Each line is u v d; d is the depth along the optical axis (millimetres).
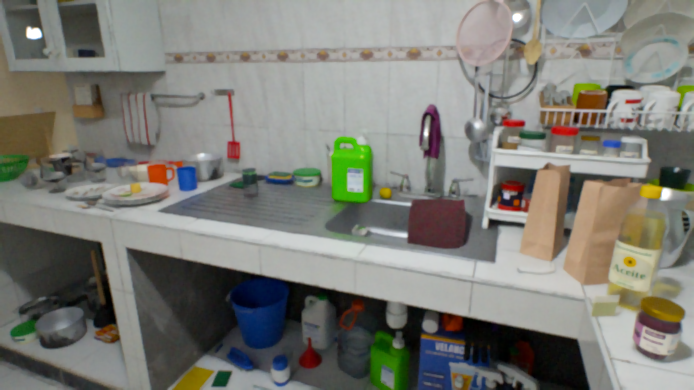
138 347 1617
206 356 1958
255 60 1885
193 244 1345
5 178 1962
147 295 1599
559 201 1077
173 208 1543
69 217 1550
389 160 1778
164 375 1733
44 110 2521
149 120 2124
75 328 2016
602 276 983
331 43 1729
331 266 1165
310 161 1925
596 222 943
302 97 1849
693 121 1144
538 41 1389
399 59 1644
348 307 2078
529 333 1760
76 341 2063
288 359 1936
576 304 940
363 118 1769
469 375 1514
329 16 1701
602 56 1380
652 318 718
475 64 1428
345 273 1153
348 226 1594
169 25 2007
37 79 2466
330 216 1446
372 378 1763
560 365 1748
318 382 1792
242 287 2112
